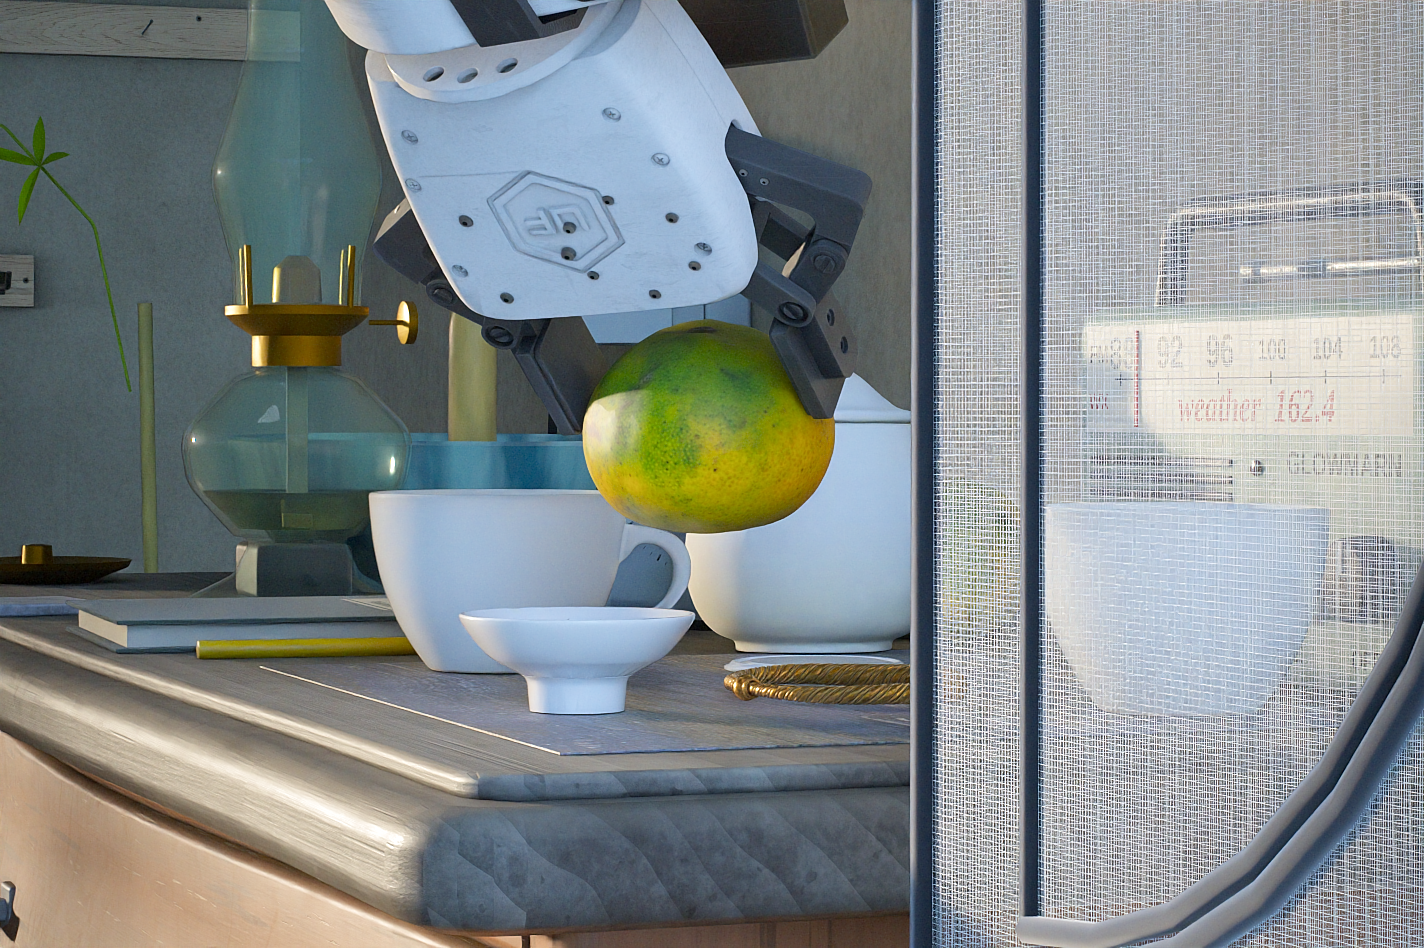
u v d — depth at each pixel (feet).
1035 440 2.699
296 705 3.820
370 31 3.260
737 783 3.170
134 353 20.603
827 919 3.289
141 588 6.265
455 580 4.174
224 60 20.756
